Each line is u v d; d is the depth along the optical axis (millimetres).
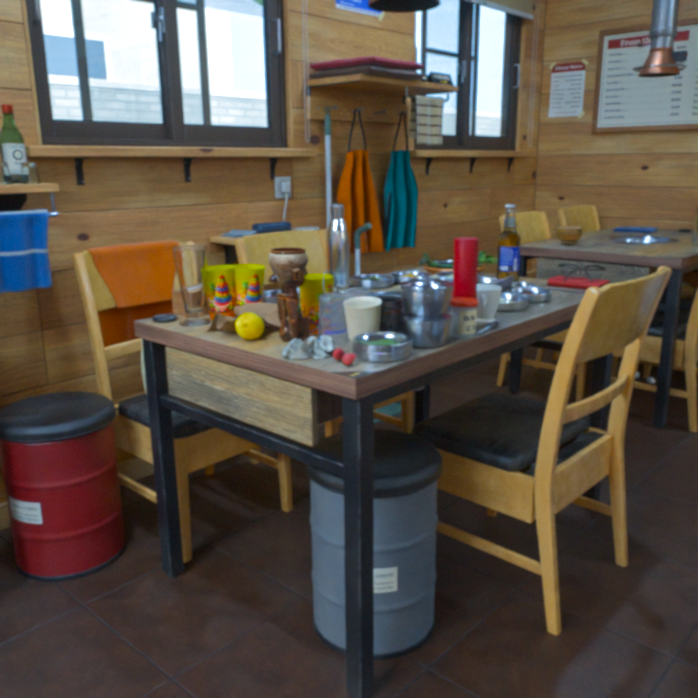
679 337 2930
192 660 1591
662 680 1517
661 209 3904
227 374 1520
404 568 1546
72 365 2299
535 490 1625
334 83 2742
